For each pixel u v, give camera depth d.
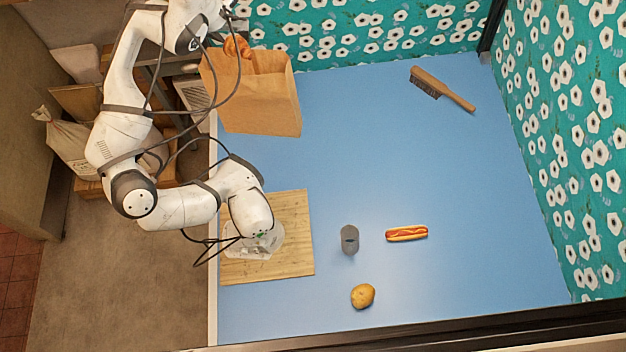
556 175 1.453
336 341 0.533
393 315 1.471
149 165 2.516
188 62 2.123
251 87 1.515
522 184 1.641
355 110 1.836
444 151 1.724
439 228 1.590
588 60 1.203
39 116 2.231
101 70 2.448
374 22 1.728
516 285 1.484
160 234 2.596
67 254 2.582
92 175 2.554
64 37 2.648
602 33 1.129
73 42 2.690
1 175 2.183
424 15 1.721
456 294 1.485
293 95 1.634
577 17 1.227
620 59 1.074
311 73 1.937
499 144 1.720
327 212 1.648
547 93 1.445
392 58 1.921
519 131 1.690
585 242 1.328
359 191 1.675
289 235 1.610
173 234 2.591
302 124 1.822
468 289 1.490
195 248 2.543
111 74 1.029
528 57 1.543
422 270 1.529
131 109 1.008
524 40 1.557
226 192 1.276
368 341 0.532
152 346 2.322
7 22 2.346
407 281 1.516
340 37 1.781
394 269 1.537
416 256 1.552
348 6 1.645
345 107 1.846
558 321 0.533
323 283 1.534
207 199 1.205
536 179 1.598
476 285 1.494
